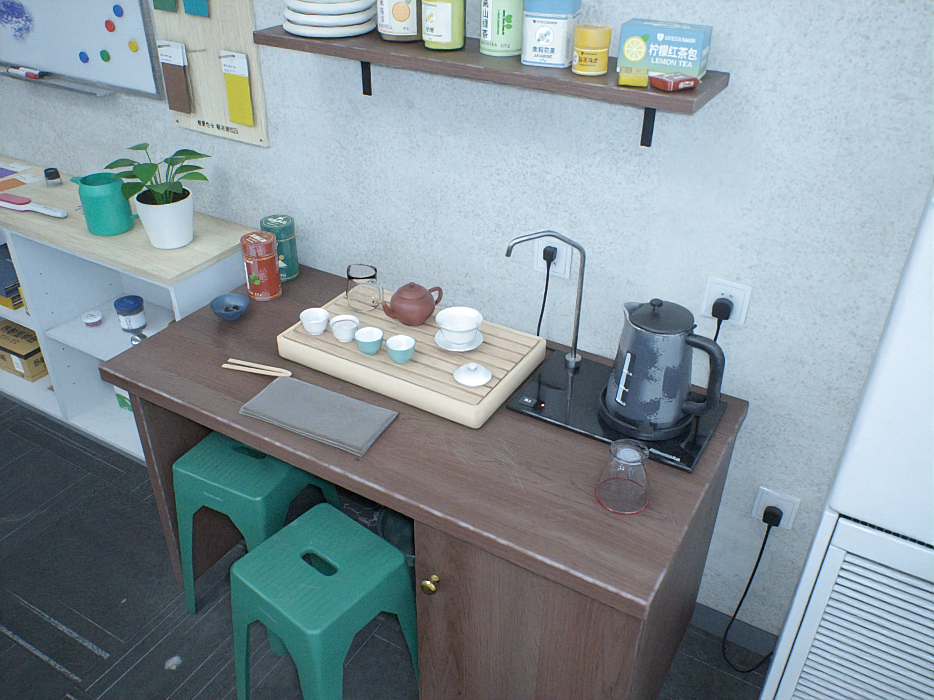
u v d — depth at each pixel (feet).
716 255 5.034
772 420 5.367
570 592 4.296
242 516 5.748
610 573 4.063
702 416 5.115
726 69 4.500
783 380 5.193
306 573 5.055
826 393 5.083
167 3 6.280
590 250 5.479
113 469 8.114
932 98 4.063
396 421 5.094
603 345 5.785
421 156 5.837
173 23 6.409
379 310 5.958
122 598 6.751
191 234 6.780
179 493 5.982
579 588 4.097
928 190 4.263
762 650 6.337
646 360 4.707
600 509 4.450
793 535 5.703
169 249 6.699
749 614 6.248
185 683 6.085
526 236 5.006
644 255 5.289
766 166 4.631
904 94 4.117
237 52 6.207
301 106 6.197
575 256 5.562
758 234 4.837
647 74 4.204
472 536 4.344
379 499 4.620
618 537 4.274
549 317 5.916
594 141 5.100
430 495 4.527
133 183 6.298
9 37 7.579
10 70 7.538
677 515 4.419
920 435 3.812
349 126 6.048
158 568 7.031
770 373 5.217
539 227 5.603
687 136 4.784
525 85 4.449
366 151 6.075
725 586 6.241
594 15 4.736
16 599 6.728
